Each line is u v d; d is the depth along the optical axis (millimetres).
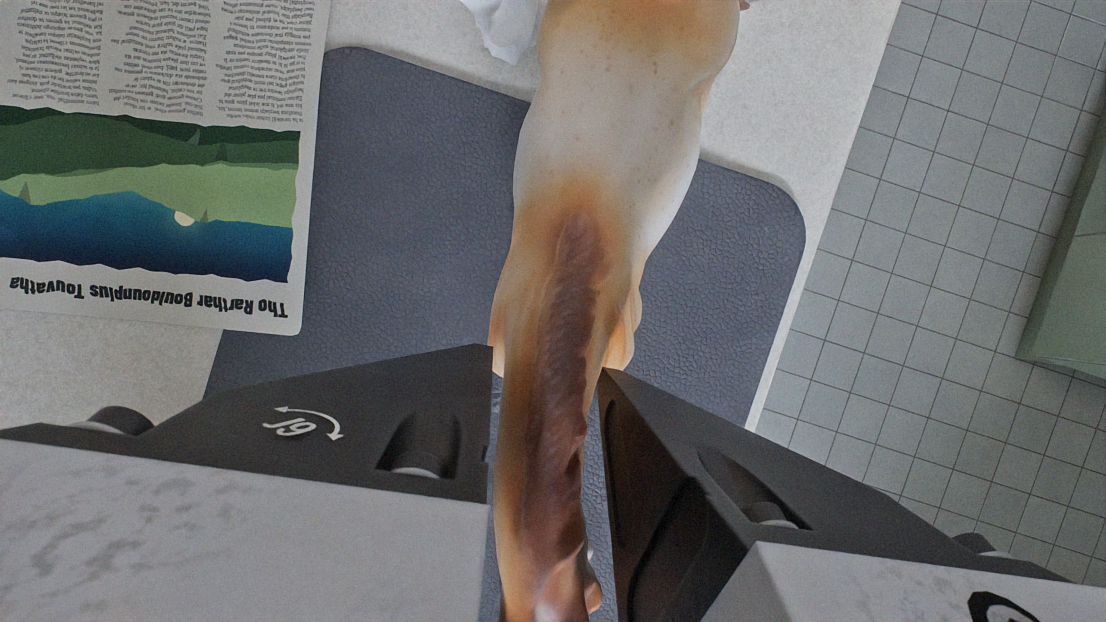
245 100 233
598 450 240
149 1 232
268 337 236
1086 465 1169
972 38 1127
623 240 116
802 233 237
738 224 236
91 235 236
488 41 216
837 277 1145
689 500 60
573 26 113
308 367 237
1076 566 1179
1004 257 1148
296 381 63
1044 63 1131
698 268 237
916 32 1125
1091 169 1118
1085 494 1172
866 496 65
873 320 1150
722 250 237
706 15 110
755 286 238
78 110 233
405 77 232
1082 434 1166
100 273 237
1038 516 1173
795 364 1152
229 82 233
